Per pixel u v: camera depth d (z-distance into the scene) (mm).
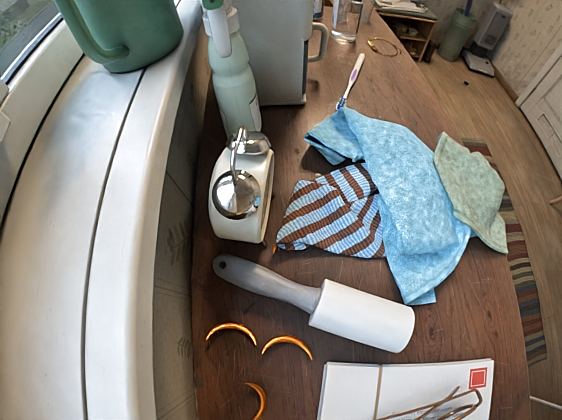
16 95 154
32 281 132
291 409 229
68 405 100
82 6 139
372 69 441
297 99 381
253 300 280
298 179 341
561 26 924
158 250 244
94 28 161
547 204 1226
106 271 136
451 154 304
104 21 157
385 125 325
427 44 1666
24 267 136
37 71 175
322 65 446
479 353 237
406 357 245
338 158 331
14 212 156
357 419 211
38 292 129
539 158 1383
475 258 287
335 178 331
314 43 482
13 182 162
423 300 266
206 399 234
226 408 230
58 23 203
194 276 292
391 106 397
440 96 1610
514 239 1138
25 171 174
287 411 228
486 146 1407
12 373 104
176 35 217
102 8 146
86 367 112
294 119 386
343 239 295
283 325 268
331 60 453
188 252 332
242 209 197
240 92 250
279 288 251
